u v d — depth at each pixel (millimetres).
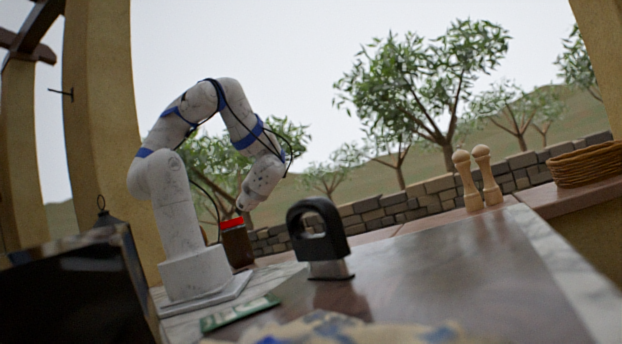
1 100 1054
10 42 1101
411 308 301
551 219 693
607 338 165
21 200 1108
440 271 387
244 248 953
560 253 325
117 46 1020
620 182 645
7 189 1049
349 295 385
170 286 490
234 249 935
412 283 371
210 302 476
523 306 240
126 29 1072
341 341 205
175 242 513
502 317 234
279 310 385
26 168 1178
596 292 222
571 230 687
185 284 494
